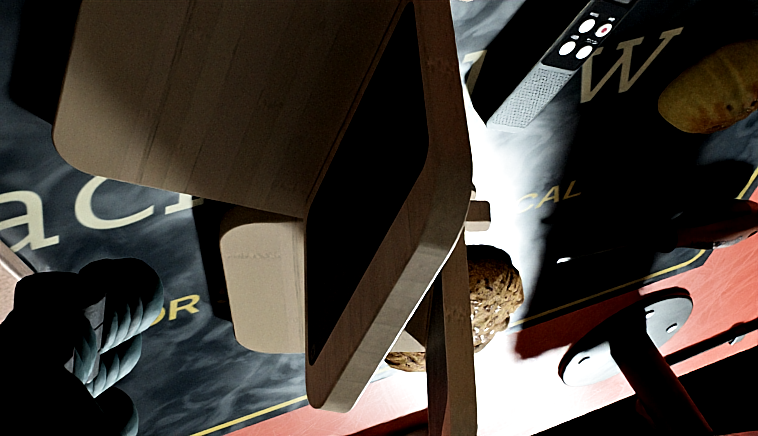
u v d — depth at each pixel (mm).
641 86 515
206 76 340
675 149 581
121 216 417
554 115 500
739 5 499
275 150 364
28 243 405
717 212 634
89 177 392
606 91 505
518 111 463
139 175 369
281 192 378
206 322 503
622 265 669
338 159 355
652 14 473
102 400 213
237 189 376
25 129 360
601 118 521
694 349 861
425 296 481
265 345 514
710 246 637
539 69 445
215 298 491
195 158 365
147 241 436
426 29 301
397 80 313
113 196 406
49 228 403
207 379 546
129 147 359
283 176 373
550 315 679
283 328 501
